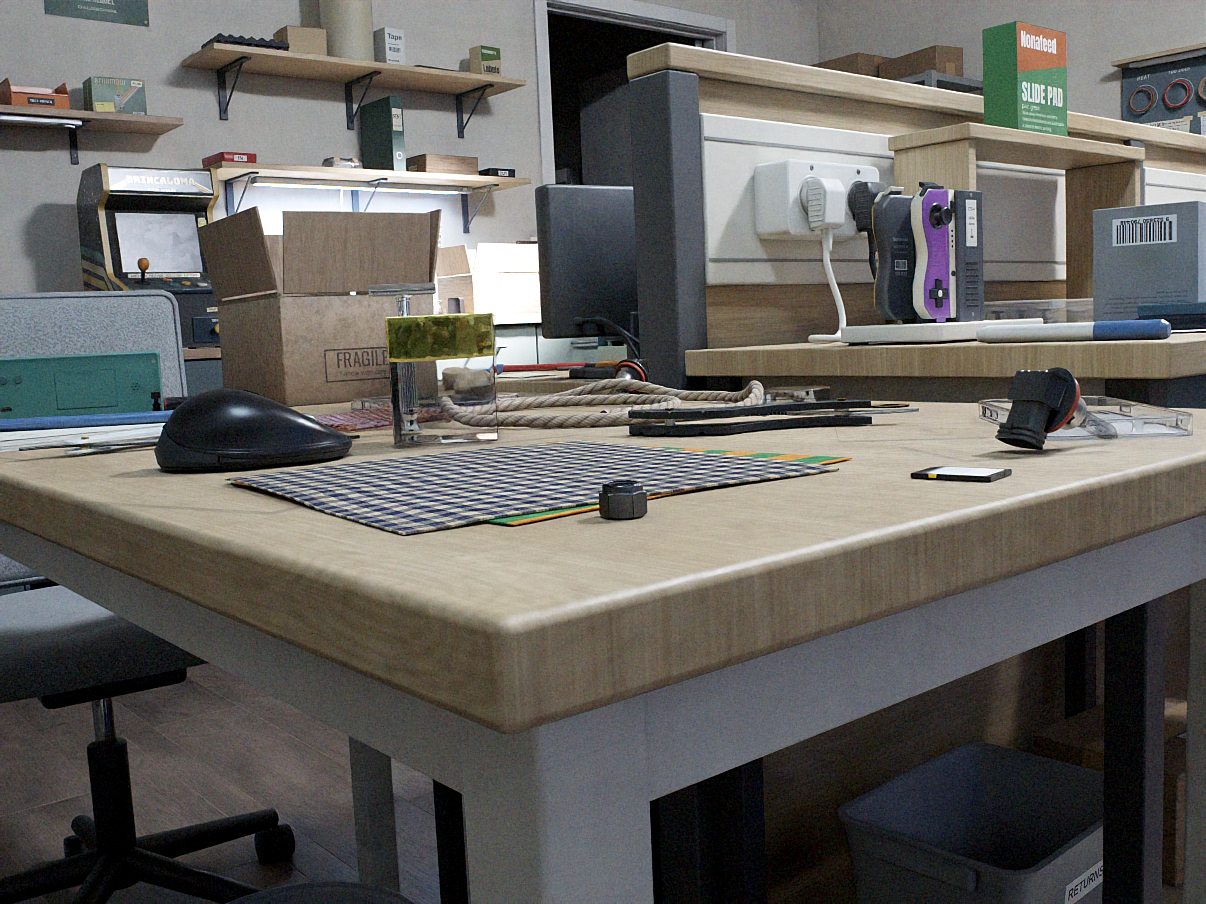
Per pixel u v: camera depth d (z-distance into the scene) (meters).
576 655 0.271
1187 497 0.478
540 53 4.351
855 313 1.250
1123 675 0.783
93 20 3.340
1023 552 0.397
